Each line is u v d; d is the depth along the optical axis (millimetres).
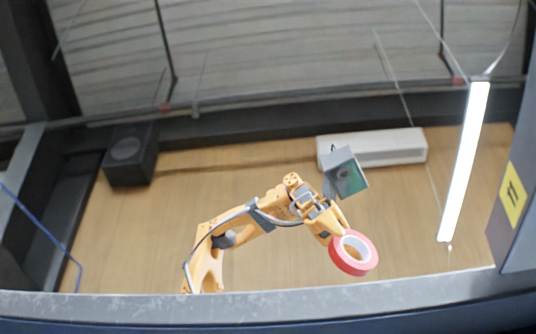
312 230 592
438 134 4637
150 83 5219
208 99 4360
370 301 291
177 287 3731
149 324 302
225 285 3687
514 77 4011
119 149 4626
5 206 3857
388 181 4261
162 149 5045
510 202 246
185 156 4952
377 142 4353
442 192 4055
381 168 4399
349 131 4821
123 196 4635
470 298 278
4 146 5470
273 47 4886
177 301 313
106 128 5318
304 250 3835
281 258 3809
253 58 4974
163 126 5150
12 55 4119
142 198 4572
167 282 3780
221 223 637
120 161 4479
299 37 4847
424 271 3487
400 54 4899
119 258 4037
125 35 4867
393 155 4295
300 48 4880
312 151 4718
